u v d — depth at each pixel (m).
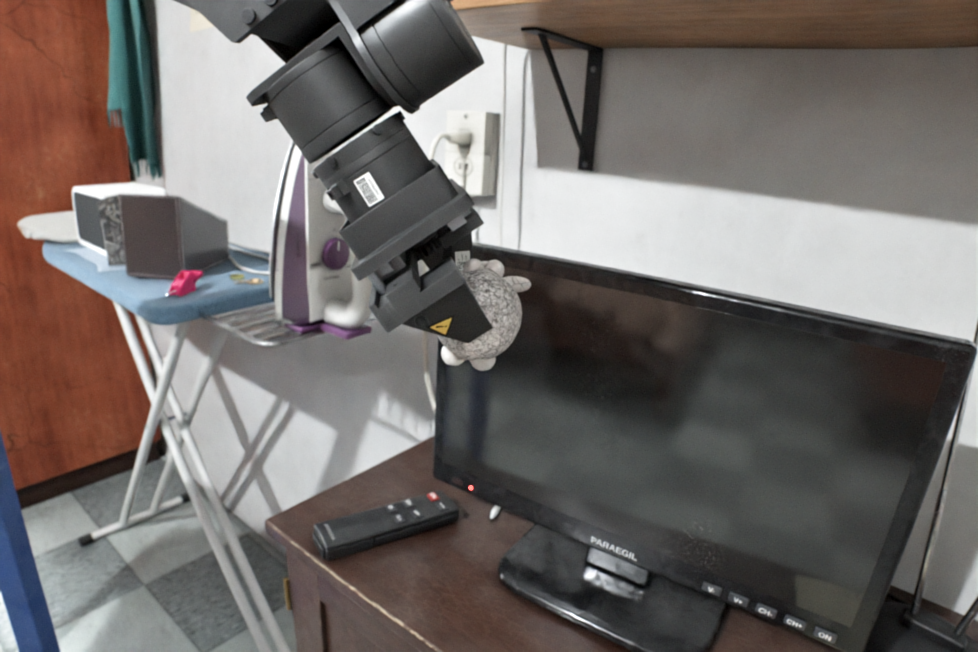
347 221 0.335
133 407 1.784
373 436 1.151
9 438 1.514
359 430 1.177
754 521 0.462
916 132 0.514
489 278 0.342
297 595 0.683
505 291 0.340
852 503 0.414
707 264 0.674
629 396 0.504
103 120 1.517
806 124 0.573
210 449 1.683
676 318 0.464
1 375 1.466
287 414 1.345
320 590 0.642
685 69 0.639
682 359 0.469
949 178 0.506
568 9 0.487
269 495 1.500
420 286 0.289
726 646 0.511
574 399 0.537
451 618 0.537
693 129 0.649
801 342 0.412
